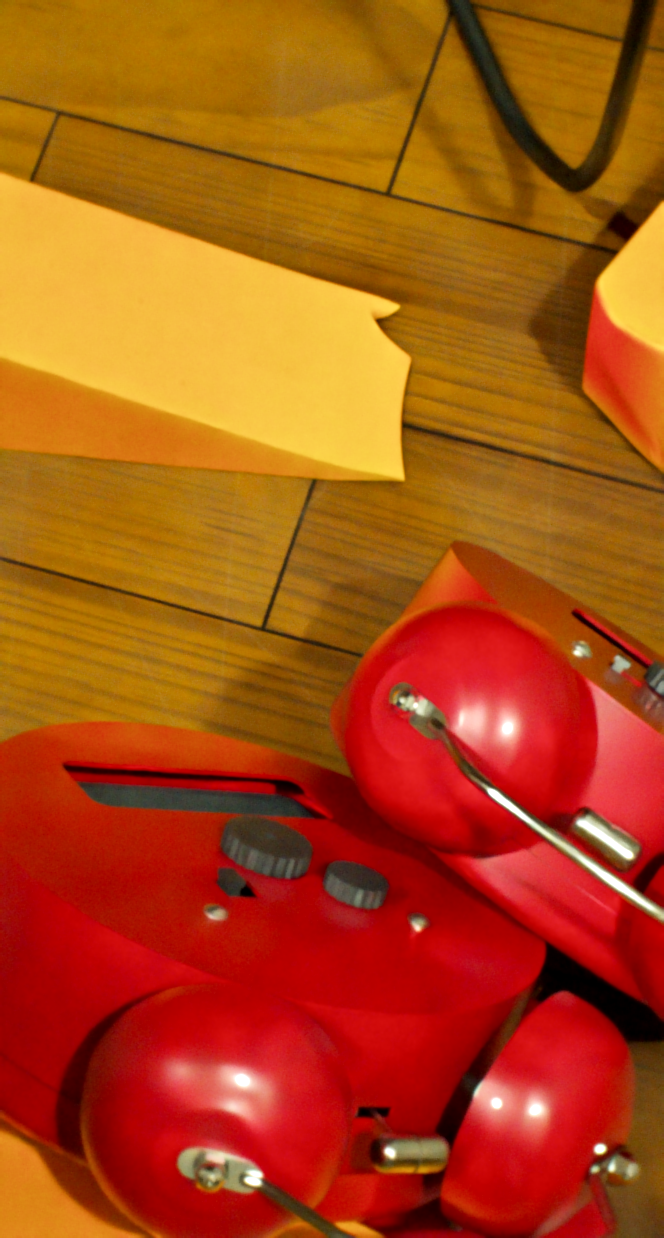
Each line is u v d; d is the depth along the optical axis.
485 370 0.765
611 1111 0.573
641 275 0.720
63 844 0.582
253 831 0.602
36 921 0.565
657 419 0.733
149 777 0.652
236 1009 0.537
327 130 0.795
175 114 0.798
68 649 0.734
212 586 0.740
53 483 0.752
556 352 0.767
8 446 0.755
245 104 0.799
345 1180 0.570
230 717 0.726
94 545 0.745
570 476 0.752
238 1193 0.535
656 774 0.598
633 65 0.661
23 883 0.567
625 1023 0.694
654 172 0.789
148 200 0.787
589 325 0.734
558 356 0.767
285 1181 0.536
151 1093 0.532
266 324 0.753
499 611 0.595
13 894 0.569
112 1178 0.539
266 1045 0.534
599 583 0.740
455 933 0.599
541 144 0.771
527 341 0.769
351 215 0.784
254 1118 0.531
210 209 0.786
